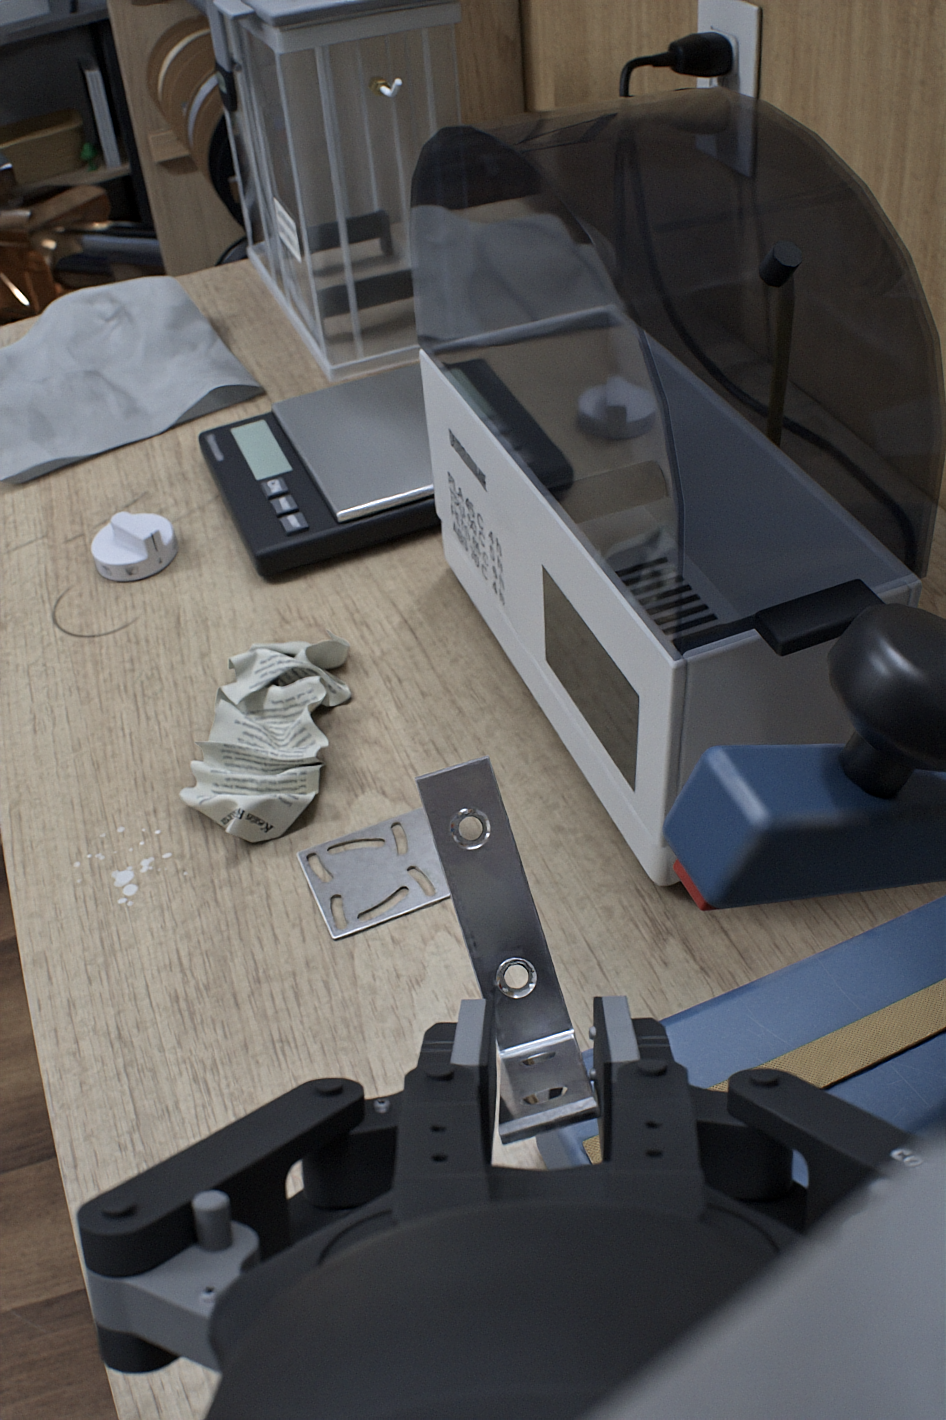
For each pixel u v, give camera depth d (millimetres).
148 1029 460
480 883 287
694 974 461
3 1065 1454
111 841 531
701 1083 362
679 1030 376
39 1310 1220
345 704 583
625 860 503
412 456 682
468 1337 87
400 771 549
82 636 635
